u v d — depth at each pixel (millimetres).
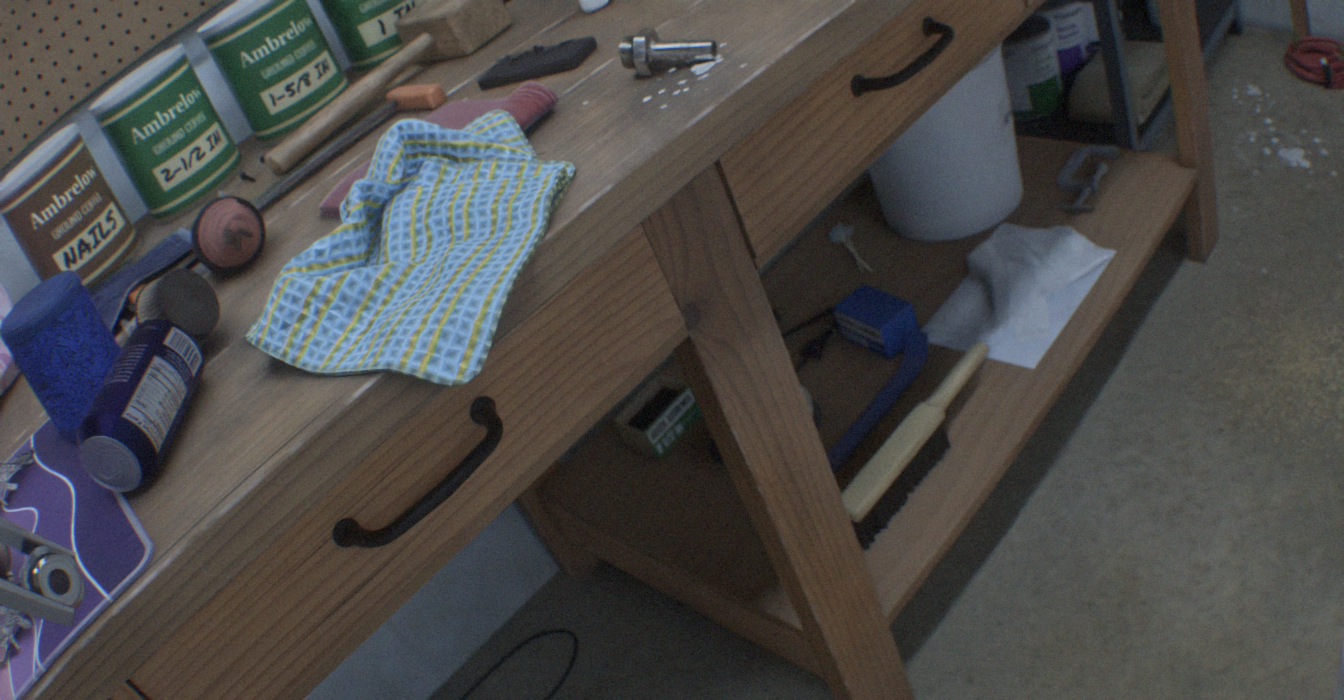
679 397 1525
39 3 920
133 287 823
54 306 607
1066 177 1697
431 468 679
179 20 1065
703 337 840
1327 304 1513
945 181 1625
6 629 468
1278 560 1197
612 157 687
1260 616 1146
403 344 569
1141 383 1560
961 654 1302
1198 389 1499
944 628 1346
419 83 1037
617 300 763
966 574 1405
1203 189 1641
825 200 911
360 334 603
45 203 869
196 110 987
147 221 1067
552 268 634
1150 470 1417
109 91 993
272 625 613
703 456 1489
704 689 1408
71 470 620
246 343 671
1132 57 2079
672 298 801
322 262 634
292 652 627
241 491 520
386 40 1129
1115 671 1185
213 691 588
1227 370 1503
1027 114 2138
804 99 859
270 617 611
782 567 1018
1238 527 1270
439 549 697
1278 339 1505
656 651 1495
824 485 1002
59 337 612
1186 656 1154
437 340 569
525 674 1544
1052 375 1359
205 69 1125
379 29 1120
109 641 470
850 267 1739
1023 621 1304
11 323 599
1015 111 2151
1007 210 1689
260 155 1071
